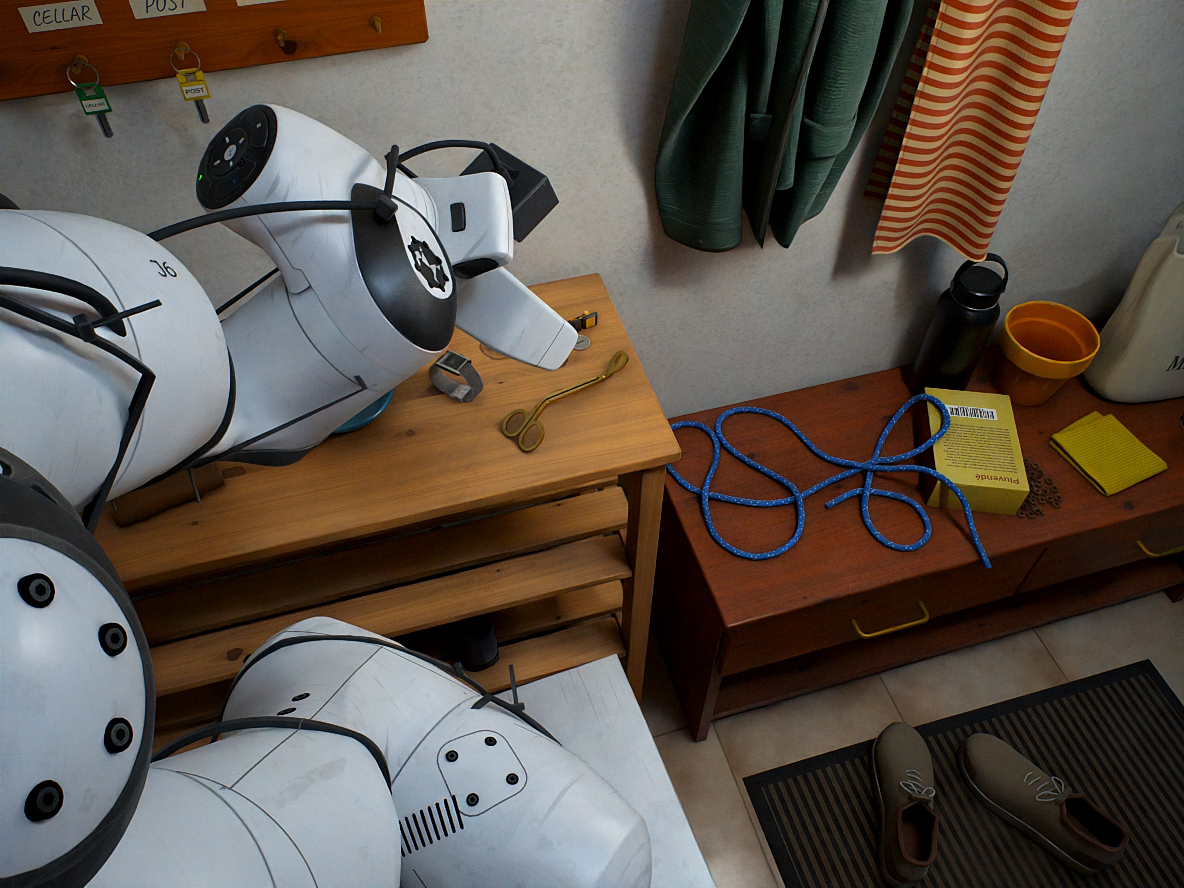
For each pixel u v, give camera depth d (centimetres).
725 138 104.4
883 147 119.1
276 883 30.6
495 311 67.9
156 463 34.0
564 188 112.8
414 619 117.8
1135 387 147.2
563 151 108.9
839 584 129.8
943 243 139.9
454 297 56.4
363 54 93.7
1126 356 142.9
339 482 99.7
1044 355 153.2
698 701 154.2
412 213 57.2
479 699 49.4
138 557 93.6
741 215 113.8
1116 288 161.4
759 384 152.9
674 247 125.1
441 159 105.1
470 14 93.8
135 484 34.3
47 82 85.5
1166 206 148.5
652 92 106.4
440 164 105.5
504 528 126.8
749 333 142.6
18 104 87.9
